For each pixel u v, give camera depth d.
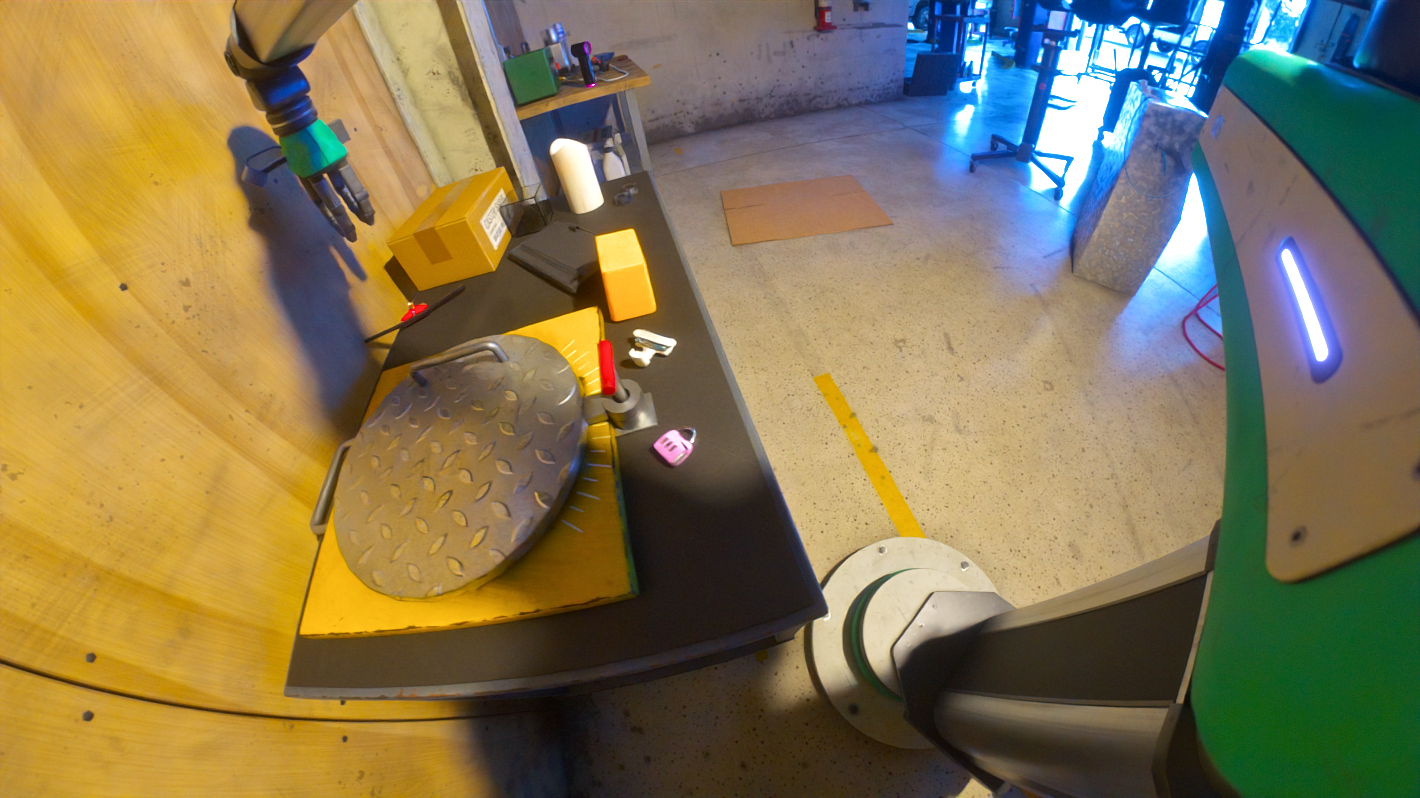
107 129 0.176
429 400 0.405
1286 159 0.058
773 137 3.145
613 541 0.291
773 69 3.262
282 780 0.170
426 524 0.292
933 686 0.546
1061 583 0.711
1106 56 6.524
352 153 0.611
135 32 0.188
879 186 2.285
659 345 0.457
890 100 3.709
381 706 0.327
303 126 0.329
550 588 0.266
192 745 0.121
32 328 0.111
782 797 0.528
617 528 0.299
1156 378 1.030
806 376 1.344
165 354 0.234
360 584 0.266
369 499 0.313
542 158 2.404
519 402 0.387
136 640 0.125
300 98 0.316
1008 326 1.346
